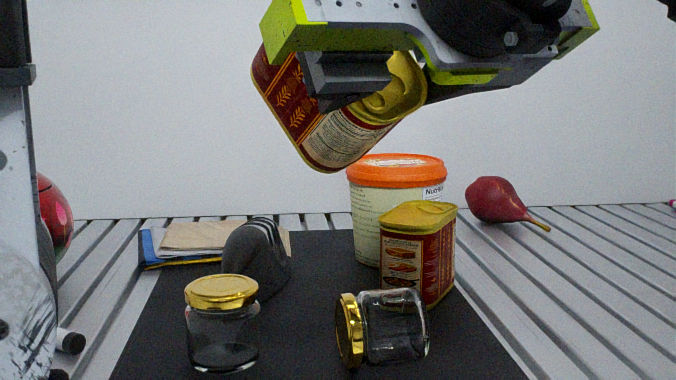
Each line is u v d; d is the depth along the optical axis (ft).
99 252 2.630
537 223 2.900
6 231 0.539
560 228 2.971
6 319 0.536
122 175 3.119
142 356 1.695
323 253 2.558
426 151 3.245
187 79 3.060
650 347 1.758
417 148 3.238
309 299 2.082
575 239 2.825
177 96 3.071
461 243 2.765
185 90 3.069
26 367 0.549
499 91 3.222
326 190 3.234
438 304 2.035
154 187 3.146
